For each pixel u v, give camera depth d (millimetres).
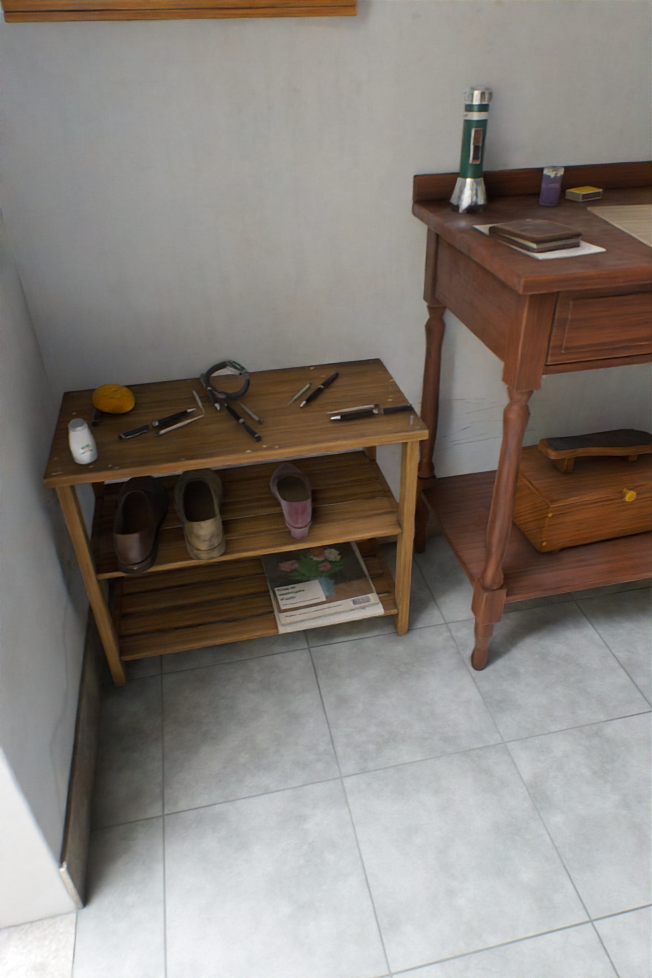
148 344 1294
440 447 1576
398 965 937
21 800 840
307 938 967
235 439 1137
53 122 1067
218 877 1037
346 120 1155
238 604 1416
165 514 1316
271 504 1349
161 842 1083
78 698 1177
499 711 1277
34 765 895
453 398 1510
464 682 1333
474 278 1095
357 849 1069
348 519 1316
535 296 916
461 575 1589
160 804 1136
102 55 1033
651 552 1343
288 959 945
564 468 1323
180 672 1366
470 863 1048
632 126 1265
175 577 1488
